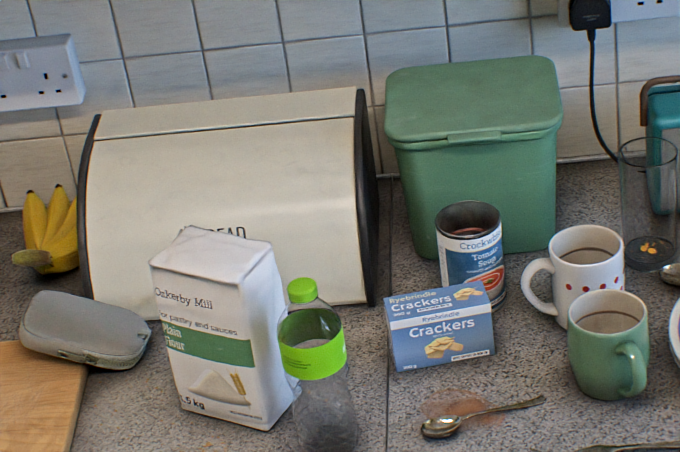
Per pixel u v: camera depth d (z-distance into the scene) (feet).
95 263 5.663
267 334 4.948
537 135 5.447
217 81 6.202
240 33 6.075
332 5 5.987
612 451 4.750
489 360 5.274
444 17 6.000
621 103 6.170
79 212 5.673
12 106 6.186
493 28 6.009
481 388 5.151
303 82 6.186
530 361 5.239
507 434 4.936
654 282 5.528
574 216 5.967
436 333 5.213
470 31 6.022
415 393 5.176
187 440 5.129
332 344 4.684
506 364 5.242
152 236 5.635
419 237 5.793
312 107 5.866
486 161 5.544
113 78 6.218
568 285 5.215
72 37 6.116
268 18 6.032
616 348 4.848
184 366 5.107
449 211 5.499
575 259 5.421
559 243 5.345
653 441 4.814
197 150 5.754
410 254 5.897
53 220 6.209
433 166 5.566
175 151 5.767
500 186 5.609
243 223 5.597
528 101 5.562
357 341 5.469
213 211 5.616
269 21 6.040
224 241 4.969
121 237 5.649
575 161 6.303
